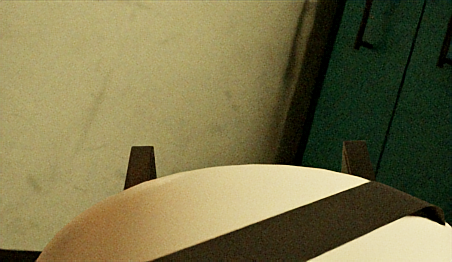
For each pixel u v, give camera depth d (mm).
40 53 1306
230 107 1572
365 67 1515
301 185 115
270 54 1602
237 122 1592
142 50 1421
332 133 1556
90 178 1419
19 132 1317
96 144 1410
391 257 104
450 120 1352
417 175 1387
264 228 95
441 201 1342
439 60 1336
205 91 1526
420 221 115
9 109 1297
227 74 1548
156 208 112
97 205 122
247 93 1590
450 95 1359
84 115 1382
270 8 1574
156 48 1437
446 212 1332
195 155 1548
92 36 1355
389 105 1457
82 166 1403
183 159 1533
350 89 1536
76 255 111
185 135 1522
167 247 104
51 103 1339
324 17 1666
